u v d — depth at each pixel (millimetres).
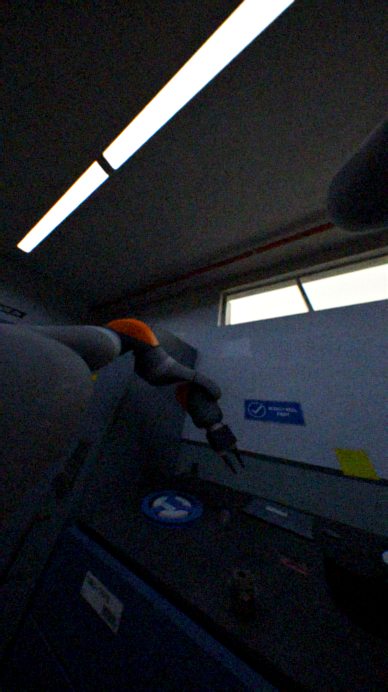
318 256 1321
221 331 1256
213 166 935
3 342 128
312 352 852
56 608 297
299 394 756
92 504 472
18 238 1492
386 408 604
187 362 1066
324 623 233
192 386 562
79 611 282
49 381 130
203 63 564
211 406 524
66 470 503
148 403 723
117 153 788
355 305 914
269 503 518
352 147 825
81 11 593
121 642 241
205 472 722
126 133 727
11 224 1373
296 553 351
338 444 599
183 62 663
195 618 307
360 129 773
